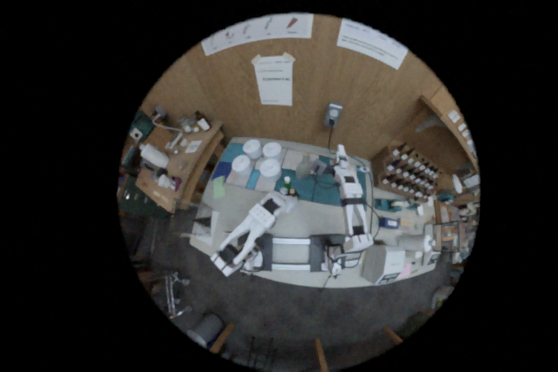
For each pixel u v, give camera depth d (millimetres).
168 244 904
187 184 390
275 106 397
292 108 400
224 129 553
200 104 348
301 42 140
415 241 327
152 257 734
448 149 241
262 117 464
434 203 560
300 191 505
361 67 176
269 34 112
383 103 263
